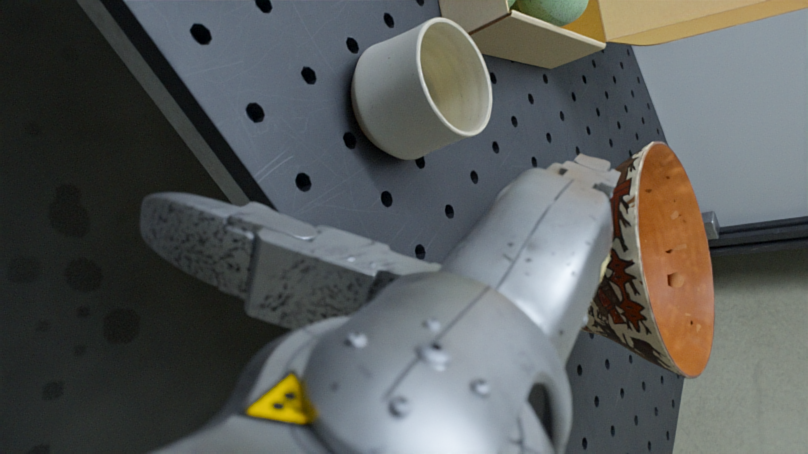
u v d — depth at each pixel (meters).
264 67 0.318
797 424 0.810
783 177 0.877
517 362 0.099
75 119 0.934
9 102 0.865
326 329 0.103
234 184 0.335
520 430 0.091
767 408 0.853
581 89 0.681
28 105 0.885
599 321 0.384
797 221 0.896
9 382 0.810
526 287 0.129
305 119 0.335
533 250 0.137
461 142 0.460
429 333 0.094
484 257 0.136
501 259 0.135
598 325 0.391
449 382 0.084
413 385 0.081
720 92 0.845
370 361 0.084
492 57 0.523
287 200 0.315
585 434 0.545
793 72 0.781
